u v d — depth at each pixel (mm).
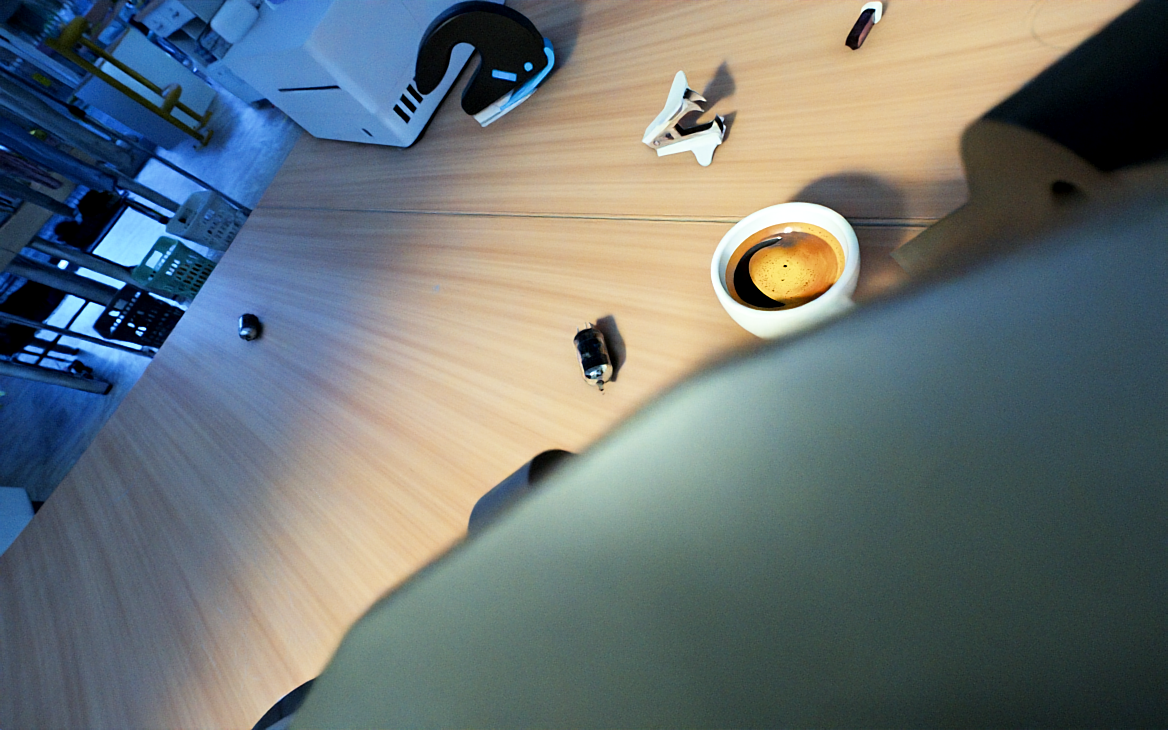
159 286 2483
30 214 2853
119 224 5525
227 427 561
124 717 425
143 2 3709
